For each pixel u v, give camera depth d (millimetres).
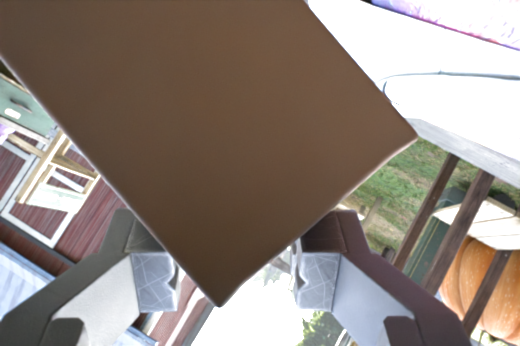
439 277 1361
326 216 104
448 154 1983
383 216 4372
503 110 340
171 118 80
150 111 80
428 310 80
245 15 81
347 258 92
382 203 3879
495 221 1548
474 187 1404
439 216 1895
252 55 81
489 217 1543
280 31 81
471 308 1847
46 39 80
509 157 467
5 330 72
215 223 80
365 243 96
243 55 81
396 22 346
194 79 81
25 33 80
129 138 80
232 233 80
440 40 337
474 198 1397
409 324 77
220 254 80
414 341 74
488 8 283
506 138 426
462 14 302
